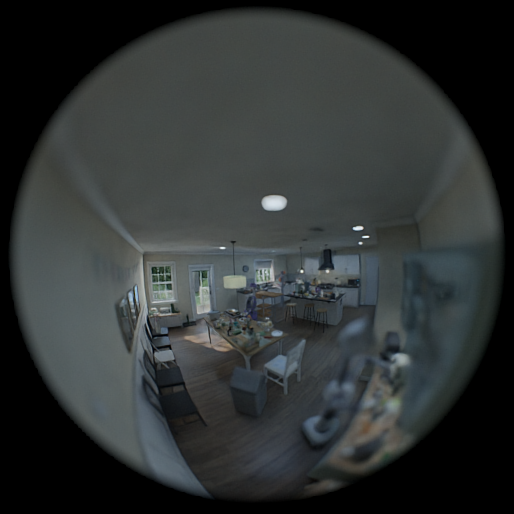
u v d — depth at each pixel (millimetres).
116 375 388
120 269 1145
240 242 3116
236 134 381
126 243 1489
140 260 3034
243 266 6239
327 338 3020
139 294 2447
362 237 2782
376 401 328
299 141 415
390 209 960
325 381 1575
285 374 1506
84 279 378
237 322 2897
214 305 5191
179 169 529
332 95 181
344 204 1016
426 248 770
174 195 771
